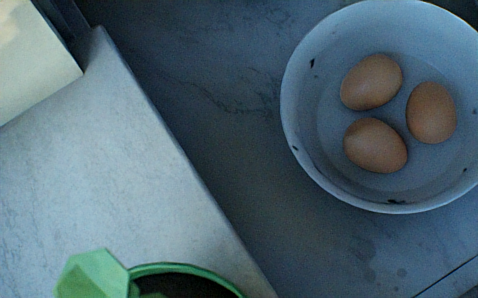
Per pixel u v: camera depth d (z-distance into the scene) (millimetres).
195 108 819
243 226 787
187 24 842
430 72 805
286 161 799
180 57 833
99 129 629
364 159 755
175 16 845
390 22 790
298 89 779
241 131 810
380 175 784
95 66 641
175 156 619
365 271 768
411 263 767
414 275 764
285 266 775
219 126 813
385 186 781
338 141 795
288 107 756
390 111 798
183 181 614
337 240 777
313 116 799
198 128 814
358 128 756
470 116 785
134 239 606
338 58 806
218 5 844
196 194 611
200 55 832
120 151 623
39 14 536
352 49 807
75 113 633
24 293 602
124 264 602
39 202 618
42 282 603
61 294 389
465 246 767
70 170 623
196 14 843
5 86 589
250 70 824
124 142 625
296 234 782
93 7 854
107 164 621
